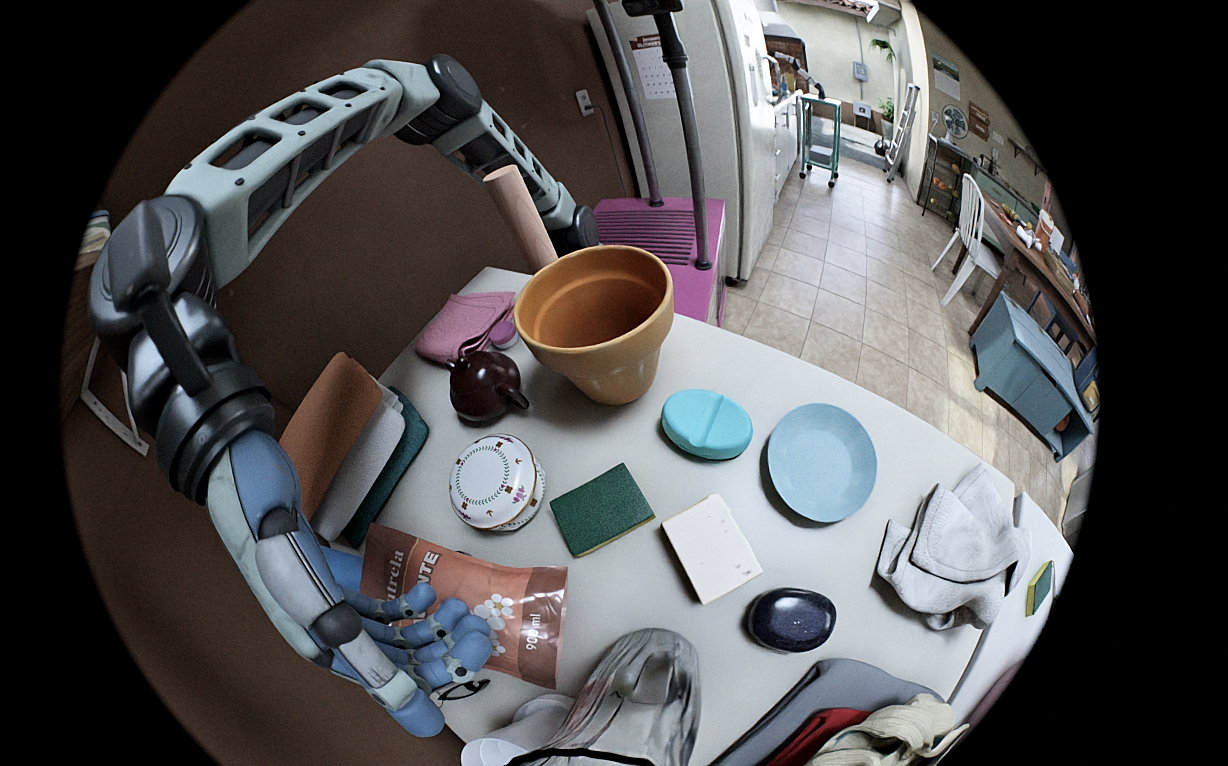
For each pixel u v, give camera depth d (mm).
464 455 301
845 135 2657
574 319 347
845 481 222
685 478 282
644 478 294
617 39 504
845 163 2091
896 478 202
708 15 413
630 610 232
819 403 253
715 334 356
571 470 321
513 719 176
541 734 133
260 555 57
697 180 573
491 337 434
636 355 241
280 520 69
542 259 318
